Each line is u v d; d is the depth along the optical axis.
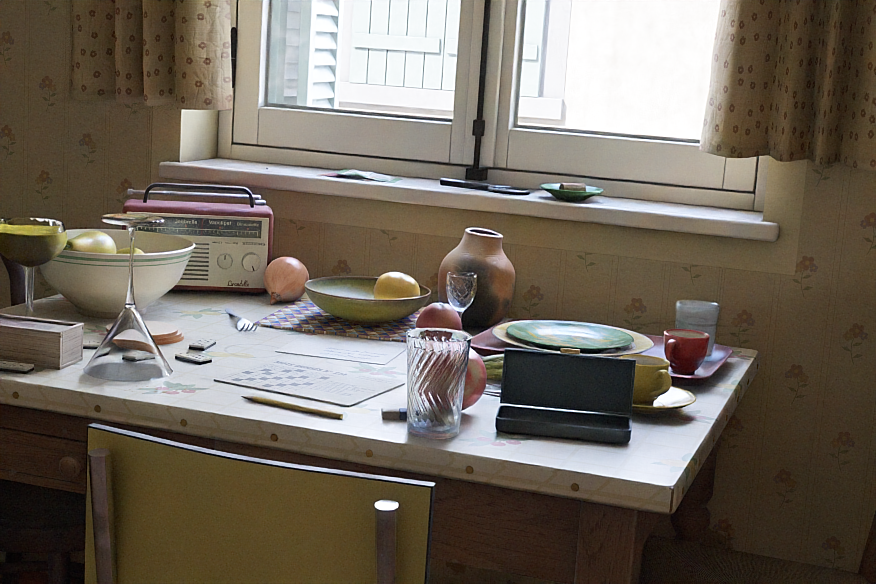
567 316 2.417
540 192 2.505
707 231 2.289
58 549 2.115
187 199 2.620
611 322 2.393
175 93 2.522
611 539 1.579
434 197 2.432
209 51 2.494
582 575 1.596
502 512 1.639
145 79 2.515
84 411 1.739
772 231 2.256
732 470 2.363
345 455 1.632
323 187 2.496
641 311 2.374
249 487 1.323
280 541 1.322
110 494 1.373
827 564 2.335
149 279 2.128
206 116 2.689
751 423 2.341
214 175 2.561
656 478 1.541
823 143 2.159
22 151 2.719
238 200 2.587
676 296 2.351
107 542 1.384
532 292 2.431
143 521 1.380
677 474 1.561
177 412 1.696
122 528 1.394
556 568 1.628
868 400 2.275
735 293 2.318
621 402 1.740
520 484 1.568
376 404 1.771
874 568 2.114
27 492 2.270
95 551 1.392
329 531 1.309
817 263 2.269
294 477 1.309
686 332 2.065
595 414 1.725
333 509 1.305
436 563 2.564
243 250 2.399
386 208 2.495
